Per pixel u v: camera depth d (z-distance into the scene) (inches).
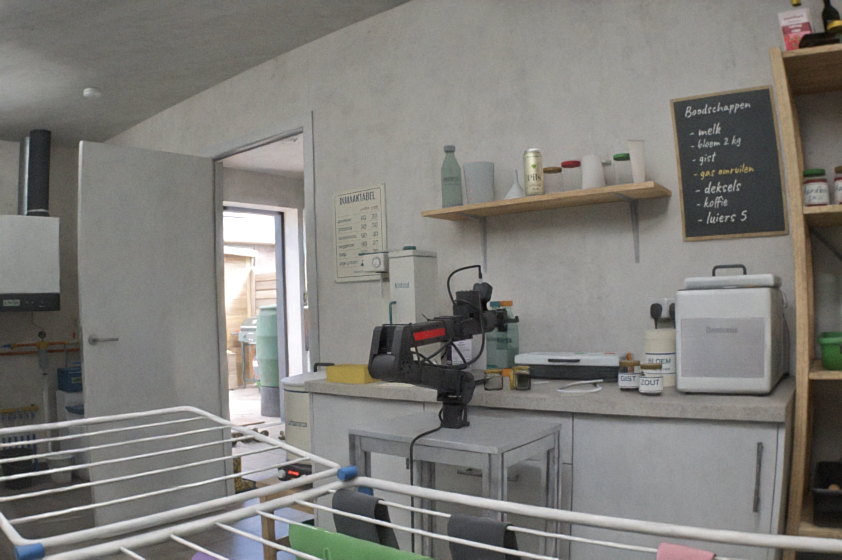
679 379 61.13
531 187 84.23
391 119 110.19
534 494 68.52
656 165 79.50
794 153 54.41
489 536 28.66
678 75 76.33
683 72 75.81
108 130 174.77
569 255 88.94
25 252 160.86
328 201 121.03
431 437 57.85
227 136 142.35
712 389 58.74
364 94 114.24
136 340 131.01
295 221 261.15
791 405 54.75
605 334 85.51
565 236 89.25
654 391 61.26
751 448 52.50
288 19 112.31
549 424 60.76
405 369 54.87
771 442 51.18
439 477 77.32
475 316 63.62
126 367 129.06
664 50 77.31
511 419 64.78
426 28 104.29
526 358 83.42
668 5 76.16
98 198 124.80
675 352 68.20
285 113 128.85
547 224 91.13
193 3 102.61
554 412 66.90
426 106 105.03
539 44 90.26
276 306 267.87
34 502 146.64
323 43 121.08
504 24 94.09
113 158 127.23
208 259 145.04
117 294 127.95
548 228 91.04
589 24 84.51
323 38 121.05
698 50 74.05
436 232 104.59
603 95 84.02
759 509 51.67
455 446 55.28
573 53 86.64
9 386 173.29
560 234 89.78
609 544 25.14
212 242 145.91
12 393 173.89
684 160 76.35
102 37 112.14
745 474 52.81
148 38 115.35
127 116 163.63
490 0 95.48
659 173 79.29
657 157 79.33
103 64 125.72
